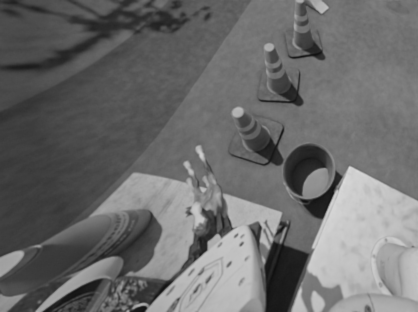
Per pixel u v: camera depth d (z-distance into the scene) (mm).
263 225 779
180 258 740
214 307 288
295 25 1797
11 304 737
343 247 777
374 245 784
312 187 1493
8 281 611
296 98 1764
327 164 1484
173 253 744
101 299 541
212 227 389
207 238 383
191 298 308
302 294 724
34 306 728
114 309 712
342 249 774
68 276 743
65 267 643
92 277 558
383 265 682
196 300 303
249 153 1542
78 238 639
